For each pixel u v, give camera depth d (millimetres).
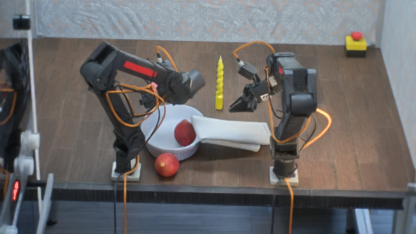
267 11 3946
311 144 3380
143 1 3934
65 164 3246
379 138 3422
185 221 4414
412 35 3372
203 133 3240
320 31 3983
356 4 3926
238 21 3968
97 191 3143
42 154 3293
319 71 3817
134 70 3024
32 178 2411
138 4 3940
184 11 3951
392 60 3726
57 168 3226
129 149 3128
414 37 3338
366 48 3987
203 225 4393
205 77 3757
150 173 3214
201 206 4511
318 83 3738
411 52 3380
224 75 3774
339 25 3969
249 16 3957
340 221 4439
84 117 3495
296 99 2895
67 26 3989
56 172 3207
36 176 2478
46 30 3998
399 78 3580
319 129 3463
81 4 3944
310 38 3997
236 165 3263
